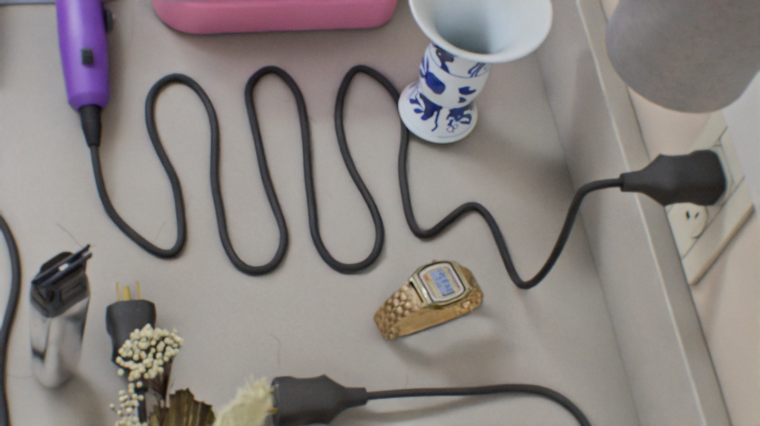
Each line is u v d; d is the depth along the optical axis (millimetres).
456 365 1079
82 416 1015
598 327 1113
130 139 1123
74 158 1108
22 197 1086
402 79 1190
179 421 800
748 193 941
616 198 1093
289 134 1148
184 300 1068
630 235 1074
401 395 1045
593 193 1131
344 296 1091
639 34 793
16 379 1020
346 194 1131
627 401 1088
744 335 968
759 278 946
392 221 1127
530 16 1078
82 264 909
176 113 1140
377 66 1192
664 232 1053
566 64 1164
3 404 1005
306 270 1096
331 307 1085
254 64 1173
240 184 1120
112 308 1029
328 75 1180
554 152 1181
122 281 1067
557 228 1148
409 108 1157
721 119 968
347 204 1127
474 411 1065
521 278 1122
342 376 1061
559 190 1165
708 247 995
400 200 1137
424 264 1114
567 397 1082
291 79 1166
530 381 1083
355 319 1083
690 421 1005
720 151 969
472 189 1152
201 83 1157
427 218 1133
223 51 1174
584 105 1136
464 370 1079
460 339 1090
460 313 1100
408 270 1109
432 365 1076
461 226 1135
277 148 1140
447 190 1148
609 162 1100
